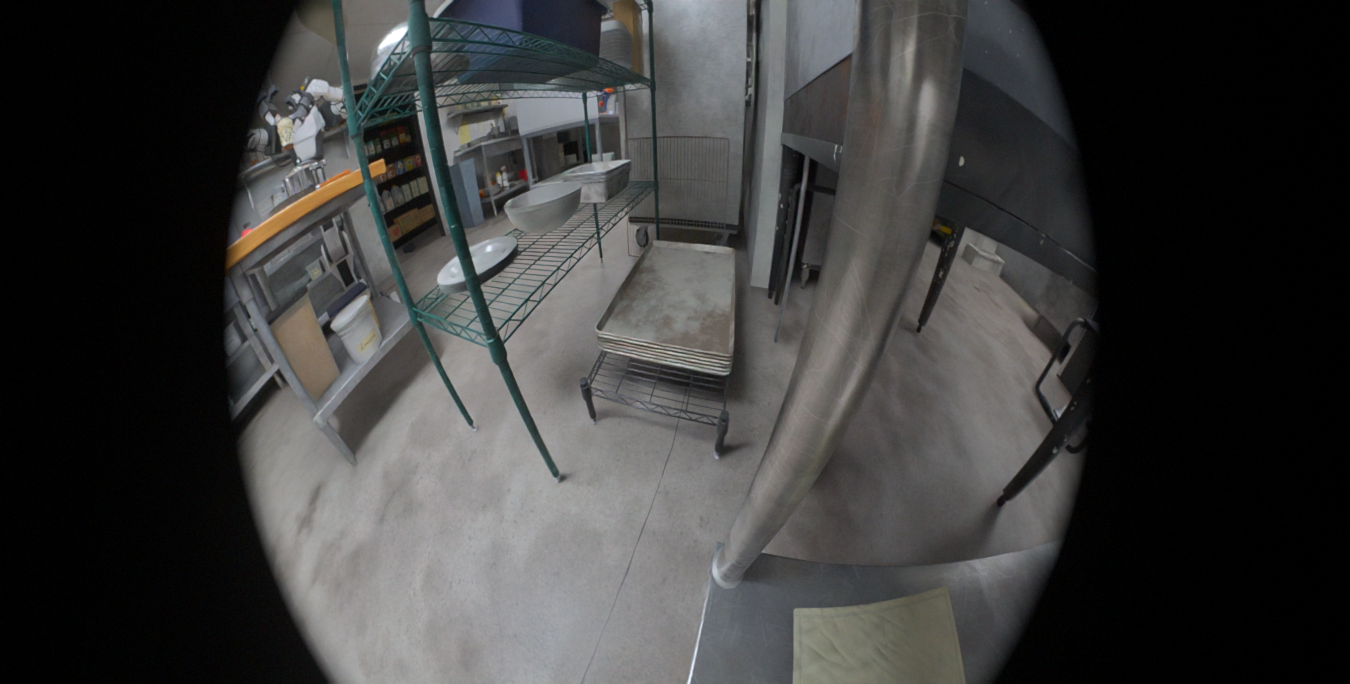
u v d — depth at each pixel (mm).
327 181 434
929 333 1017
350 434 640
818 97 421
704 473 684
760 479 163
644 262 1169
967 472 471
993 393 637
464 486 615
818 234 1137
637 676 339
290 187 381
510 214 720
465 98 2674
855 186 68
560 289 1480
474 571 449
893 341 1006
